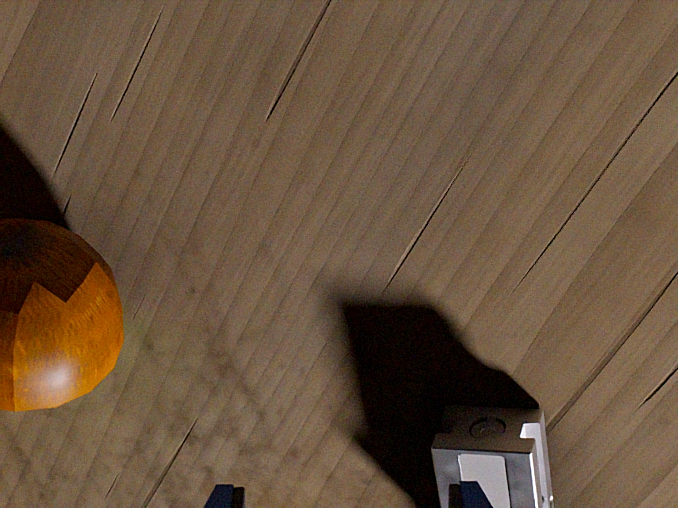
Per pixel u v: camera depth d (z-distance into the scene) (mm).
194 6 368
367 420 428
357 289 403
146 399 449
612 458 411
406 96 366
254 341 424
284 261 405
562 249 377
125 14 375
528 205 373
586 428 407
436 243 387
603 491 418
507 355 401
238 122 384
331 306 409
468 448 398
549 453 416
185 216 406
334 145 379
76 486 480
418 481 436
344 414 429
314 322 414
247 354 427
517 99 357
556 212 372
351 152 379
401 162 377
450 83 360
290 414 435
